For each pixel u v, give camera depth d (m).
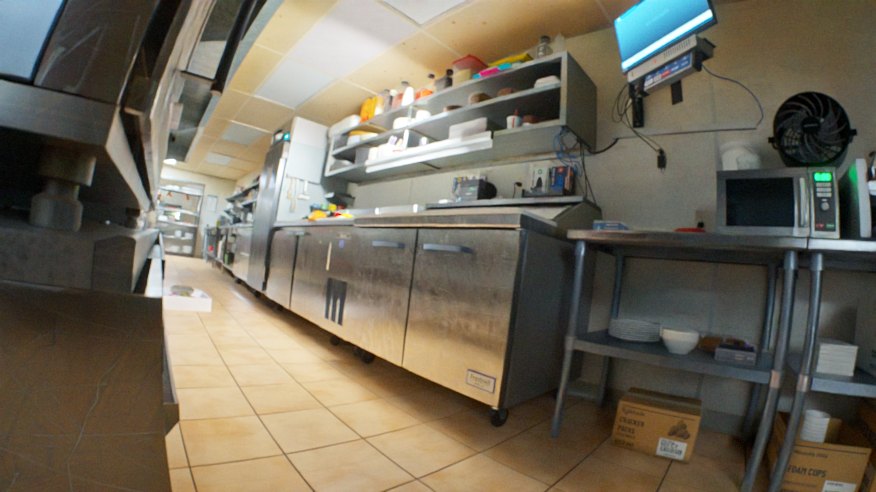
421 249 1.678
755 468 0.783
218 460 0.806
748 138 1.395
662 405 1.204
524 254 1.348
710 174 1.533
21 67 0.104
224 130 4.831
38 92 0.117
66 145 0.149
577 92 1.809
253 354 1.858
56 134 0.131
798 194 0.955
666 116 1.716
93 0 0.130
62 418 0.116
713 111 1.525
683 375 1.513
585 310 1.809
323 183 3.784
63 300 0.123
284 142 3.460
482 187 2.249
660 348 1.227
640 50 1.339
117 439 0.140
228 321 2.494
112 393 0.141
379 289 1.875
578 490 0.935
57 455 0.110
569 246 1.617
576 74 1.804
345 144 3.439
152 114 0.196
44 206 0.148
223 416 1.069
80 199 0.632
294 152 3.503
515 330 1.331
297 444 1.024
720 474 0.946
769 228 1.037
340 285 2.242
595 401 1.807
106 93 0.152
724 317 1.418
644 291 1.726
